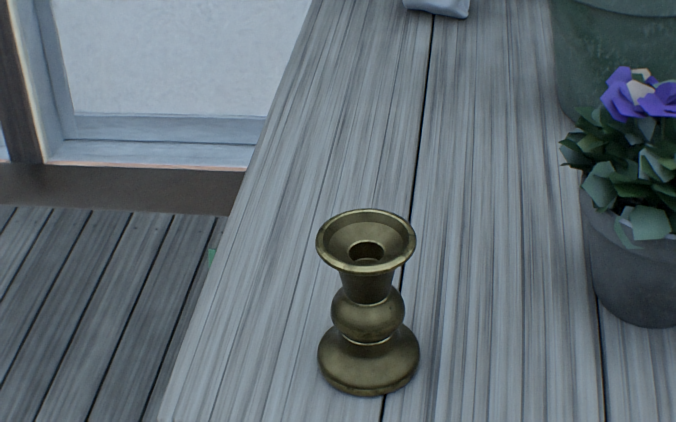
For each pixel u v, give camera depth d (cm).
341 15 108.2
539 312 67.7
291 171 83.7
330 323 68.3
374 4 110.2
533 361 63.9
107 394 170.1
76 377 173.9
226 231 77.5
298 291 71.2
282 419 61.4
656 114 56.3
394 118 89.6
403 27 104.9
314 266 73.4
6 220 214.9
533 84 93.5
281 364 65.4
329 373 62.8
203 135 233.2
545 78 94.3
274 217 78.6
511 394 61.7
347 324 60.4
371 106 91.6
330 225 59.7
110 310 188.3
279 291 71.4
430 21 105.9
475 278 71.1
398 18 106.8
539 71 95.5
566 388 61.7
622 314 65.6
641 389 60.9
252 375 64.7
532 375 62.9
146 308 188.2
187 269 197.0
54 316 187.8
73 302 190.8
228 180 221.3
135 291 192.4
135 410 166.8
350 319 60.2
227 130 231.1
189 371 65.3
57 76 228.9
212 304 70.7
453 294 69.9
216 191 218.2
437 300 69.5
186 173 224.8
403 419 60.7
